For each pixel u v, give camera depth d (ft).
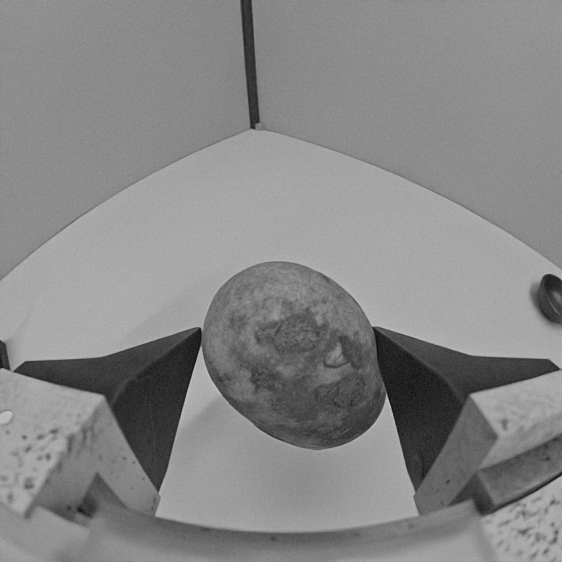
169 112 1.556
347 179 1.579
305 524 0.543
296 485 0.618
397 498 0.569
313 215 1.344
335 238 1.232
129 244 1.252
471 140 1.142
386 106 1.367
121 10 0.846
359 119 1.553
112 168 1.476
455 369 0.173
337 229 1.273
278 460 0.666
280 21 1.334
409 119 1.326
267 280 0.267
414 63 1.066
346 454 0.669
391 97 1.304
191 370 0.293
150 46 1.144
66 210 1.356
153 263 1.159
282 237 1.242
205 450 0.680
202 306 1.007
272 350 0.246
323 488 0.609
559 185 0.884
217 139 2.013
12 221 1.069
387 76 1.225
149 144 1.591
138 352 0.223
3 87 0.633
